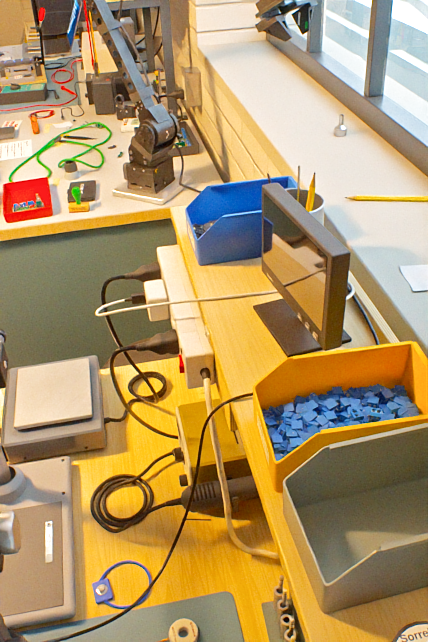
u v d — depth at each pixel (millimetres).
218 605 840
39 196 1651
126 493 999
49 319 1712
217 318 809
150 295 911
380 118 1216
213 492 886
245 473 930
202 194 958
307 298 709
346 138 1232
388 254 879
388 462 563
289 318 793
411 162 1121
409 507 564
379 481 576
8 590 843
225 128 1662
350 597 482
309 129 1279
